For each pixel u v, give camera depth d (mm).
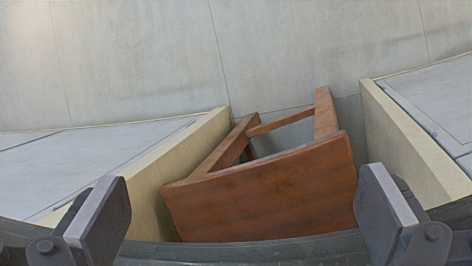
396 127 431
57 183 529
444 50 817
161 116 1147
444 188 213
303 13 982
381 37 896
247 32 1043
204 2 1091
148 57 1163
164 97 1143
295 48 991
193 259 195
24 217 374
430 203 251
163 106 1144
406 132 385
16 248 73
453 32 804
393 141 463
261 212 451
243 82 1048
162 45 1144
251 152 863
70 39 1284
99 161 656
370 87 752
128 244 230
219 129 941
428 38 838
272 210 445
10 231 261
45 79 1337
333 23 949
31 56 1367
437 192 230
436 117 399
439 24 823
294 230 432
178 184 500
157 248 219
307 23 978
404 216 67
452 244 53
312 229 422
